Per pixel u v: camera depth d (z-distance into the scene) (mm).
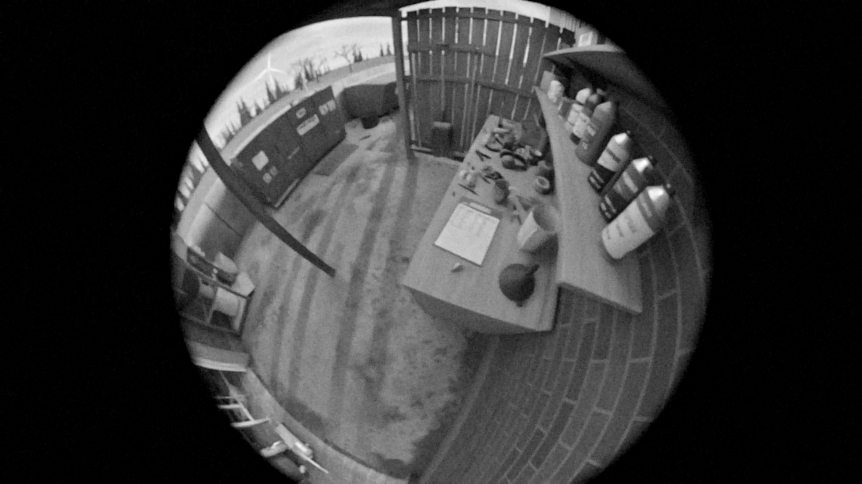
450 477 421
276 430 597
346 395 1125
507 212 852
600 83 288
